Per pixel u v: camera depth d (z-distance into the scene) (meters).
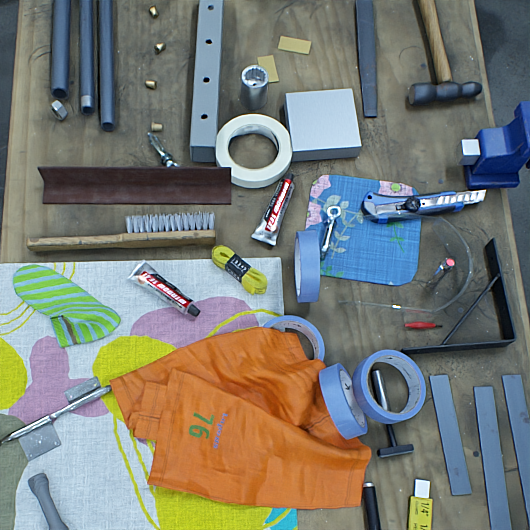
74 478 0.759
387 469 0.760
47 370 0.797
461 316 0.813
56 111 0.879
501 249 0.838
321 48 0.931
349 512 0.746
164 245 0.837
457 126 0.892
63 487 0.756
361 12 0.934
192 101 0.907
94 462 0.764
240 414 0.750
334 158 0.879
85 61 0.903
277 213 0.836
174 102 0.907
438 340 0.804
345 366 0.796
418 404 0.754
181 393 0.768
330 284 0.827
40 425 0.769
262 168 0.854
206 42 0.933
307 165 0.876
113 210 0.860
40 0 0.960
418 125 0.893
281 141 0.866
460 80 0.913
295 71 0.920
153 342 0.806
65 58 0.904
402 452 0.753
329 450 0.733
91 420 0.779
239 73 0.920
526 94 1.849
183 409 0.762
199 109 0.859
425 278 0.828
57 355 0.802
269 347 0.781
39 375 0.795
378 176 0.871
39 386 0.791
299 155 0.865
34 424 0.767
